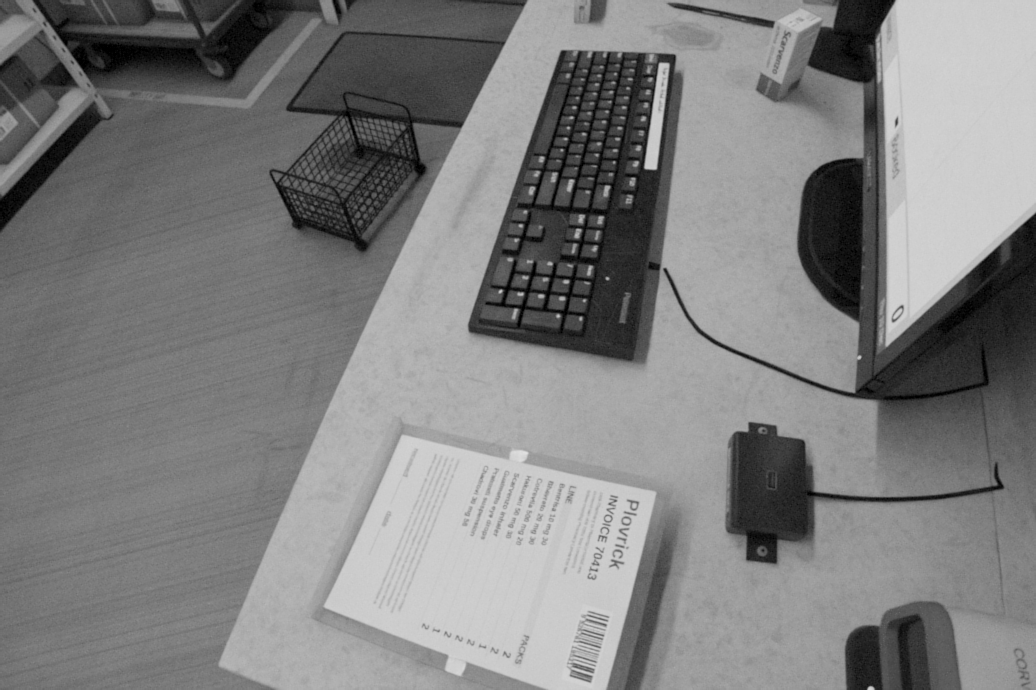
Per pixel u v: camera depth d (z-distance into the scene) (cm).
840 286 54.7
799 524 42.6
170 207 195.5
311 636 42.5
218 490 143.1
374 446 50.2
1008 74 33.5
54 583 132.2
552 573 41.0
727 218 61.1
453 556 43.2
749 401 50.5
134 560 134.6
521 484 45.2
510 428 50.4
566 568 41.0
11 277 184.0
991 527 43.6
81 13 220.9
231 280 177.0
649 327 54.8
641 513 41.9
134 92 233.5
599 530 42.0
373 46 236.0
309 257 179.7
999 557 42.5
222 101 224.7
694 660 40.5
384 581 43.2
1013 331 51.2
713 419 49.9
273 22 245.5
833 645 40.2
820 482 46.5
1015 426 47.7
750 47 76.8
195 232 188.4
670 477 47.5
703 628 41.6
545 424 50.4
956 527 43.8
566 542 42.0
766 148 66.3
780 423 49.3
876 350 41.6
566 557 41.4
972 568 42.1
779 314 54.8
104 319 172.4
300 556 45.7
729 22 80.2
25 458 149.6
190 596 130.0
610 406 51.0
